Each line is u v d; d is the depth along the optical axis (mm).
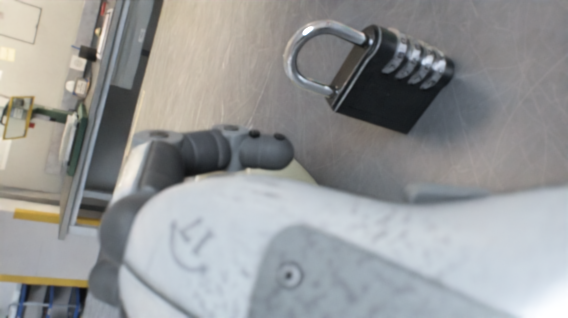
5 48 2747
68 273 3110
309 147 338
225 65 549
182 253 67
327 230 58
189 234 67
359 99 223
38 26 2789
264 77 438
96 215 3200
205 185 72
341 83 220
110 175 3250
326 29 198
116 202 82
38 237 2962
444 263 50
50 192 3082
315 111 341
